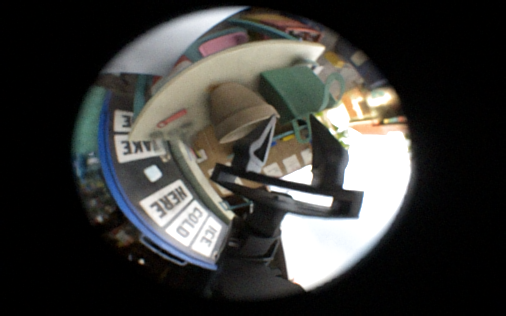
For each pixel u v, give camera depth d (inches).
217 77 7.37
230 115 8.01
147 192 13.06
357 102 72.26
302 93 8.39
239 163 3.25
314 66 24.44
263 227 2.05
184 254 8.46
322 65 21.41
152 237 6.59
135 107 7.84
